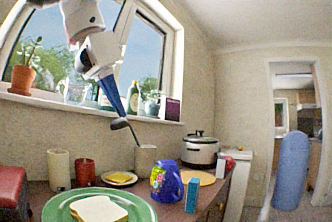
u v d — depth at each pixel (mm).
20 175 127
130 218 232
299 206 900
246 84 1635
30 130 271
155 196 347
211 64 1849
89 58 207
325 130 896
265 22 1098
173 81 1148
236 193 955
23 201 97
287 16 855
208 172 648
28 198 133
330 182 654
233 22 1269
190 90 1221
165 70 1100
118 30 691
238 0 921
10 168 122
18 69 216
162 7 899
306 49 1078
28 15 235
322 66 927
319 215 522
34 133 284
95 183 378
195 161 717
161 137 858
